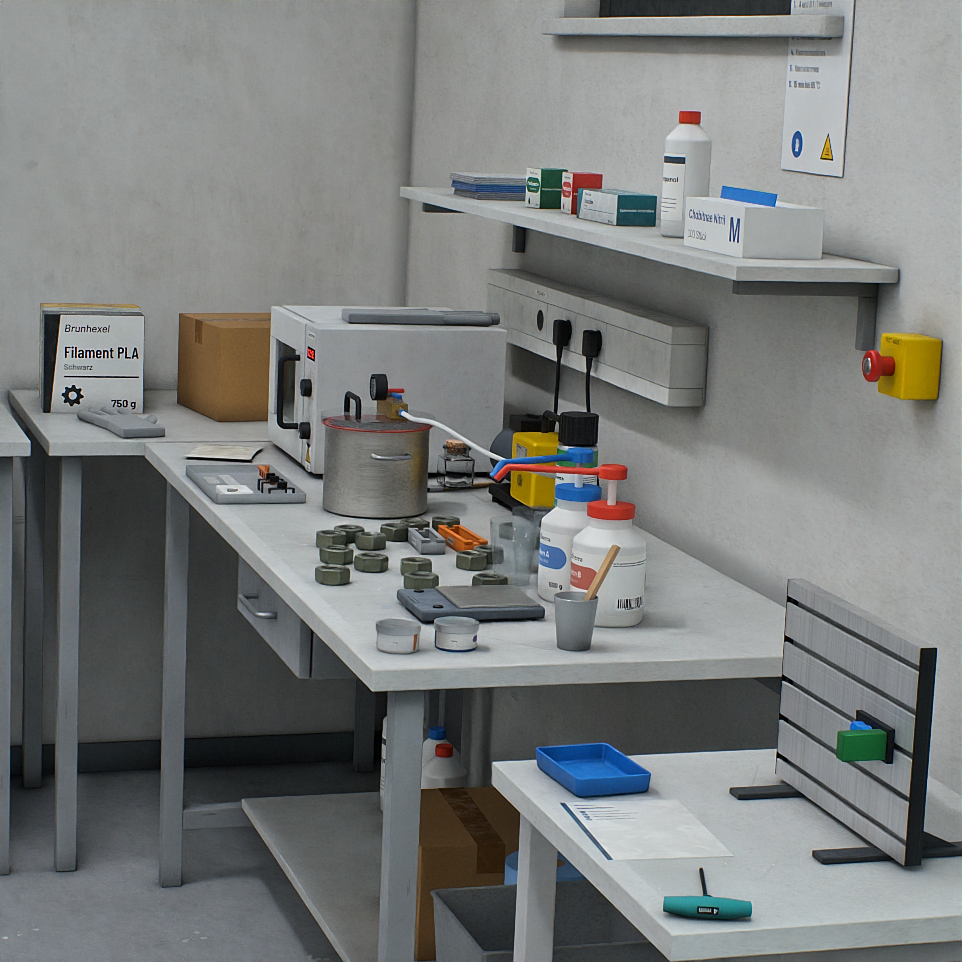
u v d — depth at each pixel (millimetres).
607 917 3719
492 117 4998
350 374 4420
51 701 5584
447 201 4471
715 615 3477
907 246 3240
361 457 4071
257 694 5727
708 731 3920
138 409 5149
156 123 5421
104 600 5579
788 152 3593
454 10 5252
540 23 4697
